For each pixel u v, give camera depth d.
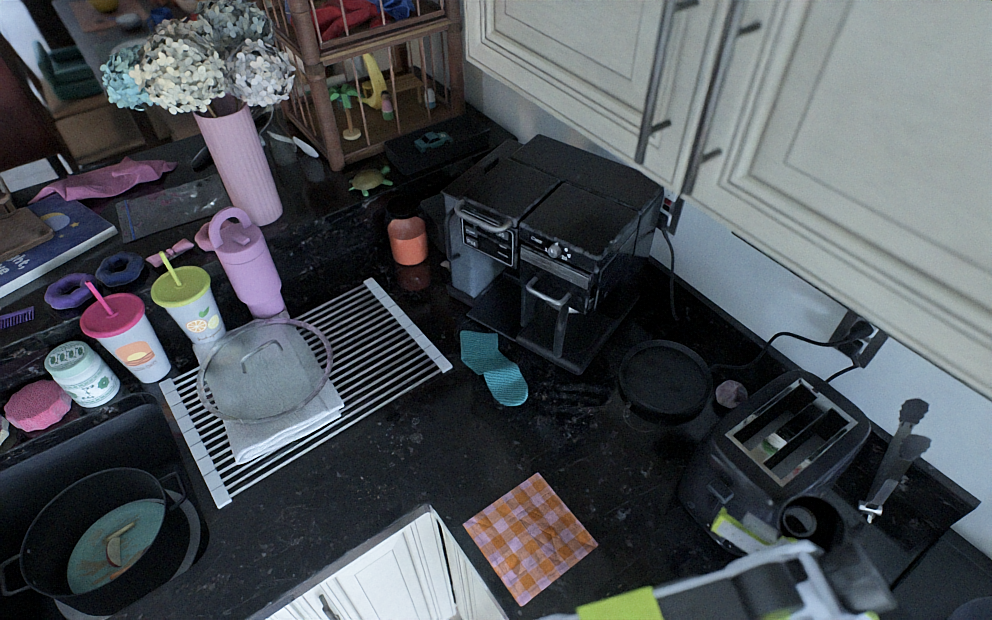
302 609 1.078
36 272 1.170
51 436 1.123
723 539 0.924
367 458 1.073
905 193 0.482
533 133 1.453
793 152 0.548
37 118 1.772
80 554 1.165
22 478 1.138
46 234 1.212
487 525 0.986
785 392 0.934
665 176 0.693
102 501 1.210
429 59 1.716
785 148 0.554
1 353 1.063
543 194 1.055
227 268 1.147
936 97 0.435
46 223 1.259
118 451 1.231
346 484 1.039
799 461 0.930
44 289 1.155
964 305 0.487
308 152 1.429
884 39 0.446
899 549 0.954
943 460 0.929
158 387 1.182
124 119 2.782
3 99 1.699
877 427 0.993
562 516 0.995
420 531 1.129
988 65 0.402
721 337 1.192
